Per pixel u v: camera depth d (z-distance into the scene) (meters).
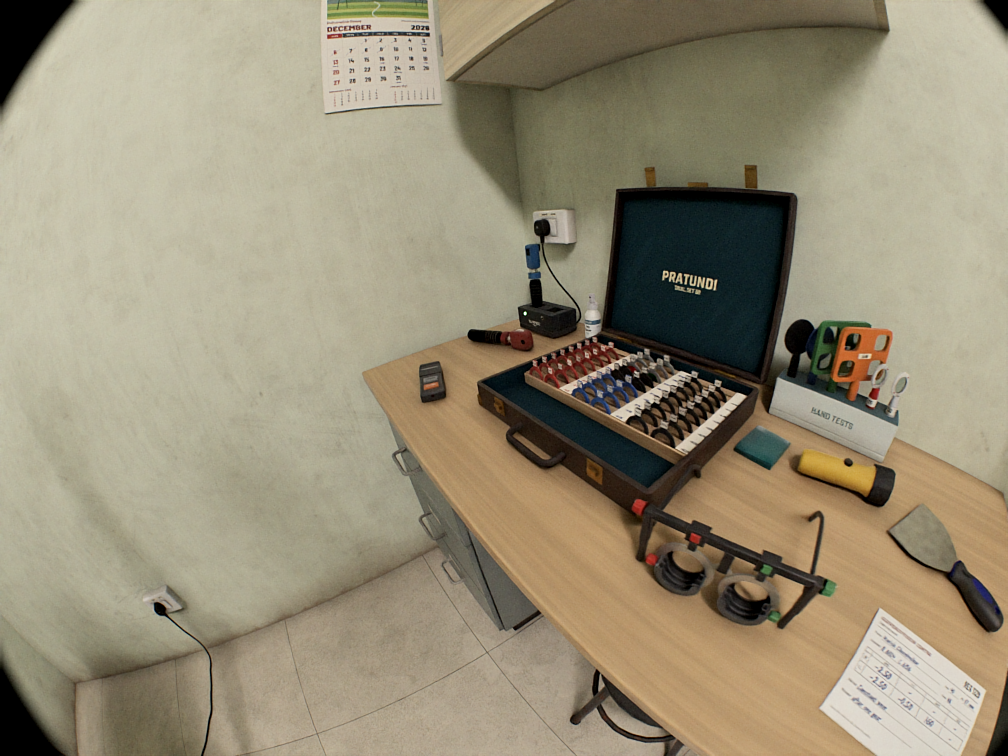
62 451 0.328
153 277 0.448
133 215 0.365
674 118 0.499
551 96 0.689
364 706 0.657
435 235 0.840
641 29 0.365
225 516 0.698
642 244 0.624
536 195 0.889
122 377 0.446
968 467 0.246
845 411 0.373
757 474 0.380
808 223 0.402
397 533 1.078
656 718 0.179
